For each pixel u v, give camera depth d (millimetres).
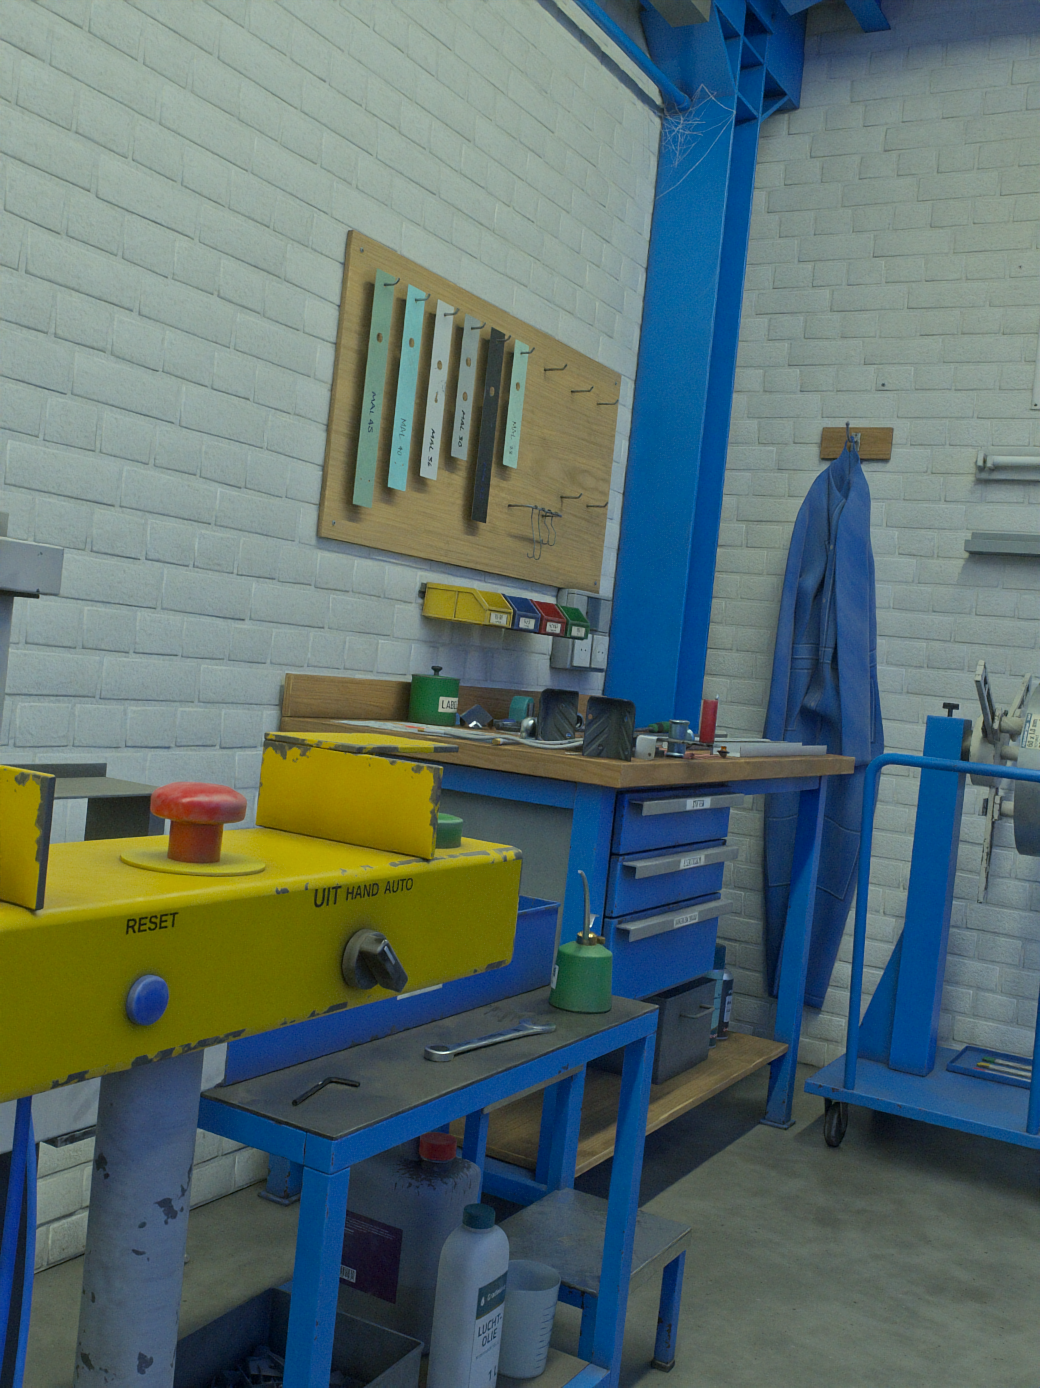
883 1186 2908
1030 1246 2650
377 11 2560
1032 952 3525
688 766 2383
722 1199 2745
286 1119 1186
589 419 3411
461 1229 1603
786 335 3930
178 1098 563
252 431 2379
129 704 2194
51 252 1970
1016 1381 2099
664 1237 1991
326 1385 1181
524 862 2335
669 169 3612
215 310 2272
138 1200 557
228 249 2284
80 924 462
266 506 2429
